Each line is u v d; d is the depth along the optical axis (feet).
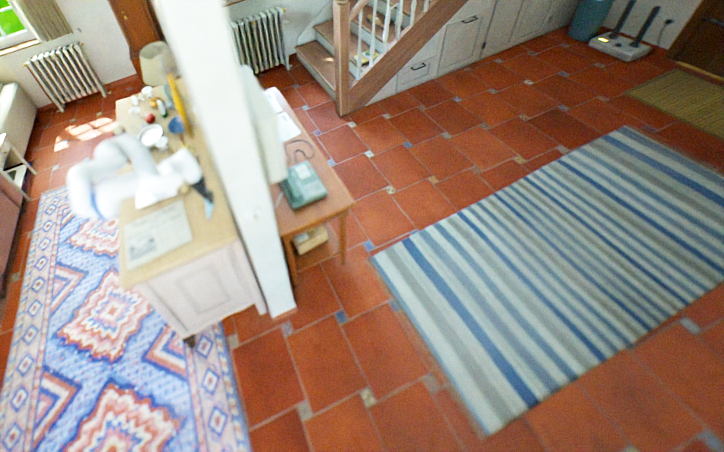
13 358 6.722
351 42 10.704
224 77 2.943
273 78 11.951
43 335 6.939
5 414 6.052
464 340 5.583
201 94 2.965
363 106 9.973
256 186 3.926
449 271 6.376
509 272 6.176
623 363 5.041
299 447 5.044
